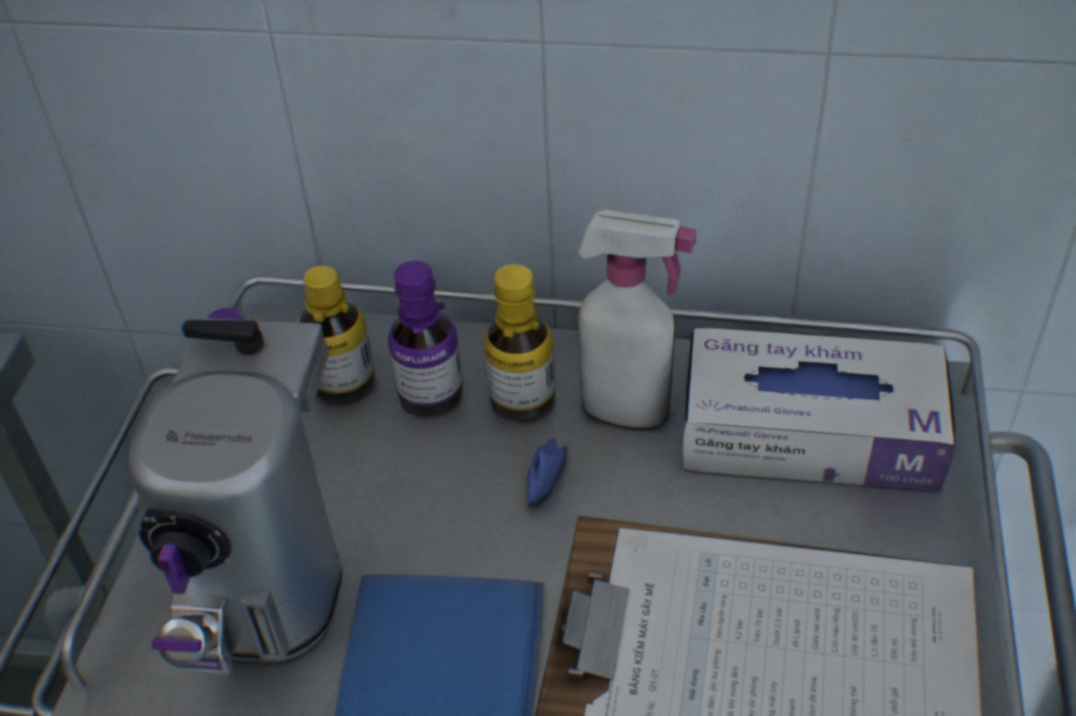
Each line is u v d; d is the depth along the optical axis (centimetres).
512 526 110.5
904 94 109.8
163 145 124.5
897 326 119.7
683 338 134.1
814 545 108.0
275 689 99.8
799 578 104.7
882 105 110.9
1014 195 115.8
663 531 109.2
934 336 119.1
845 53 107.8
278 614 96.3
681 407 119.9
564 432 118.1
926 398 110.6
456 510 112.0
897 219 119.4
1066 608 105.5
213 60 116.5
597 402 117.1
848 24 105.8
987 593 104.0
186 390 92.4
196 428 89.7
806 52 108.2
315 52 114.5
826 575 104.8
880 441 107.9
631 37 109.3
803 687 97.5
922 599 102.5
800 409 110.1
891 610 101.9
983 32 104.7
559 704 97.7
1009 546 151.7
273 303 138.3
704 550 107.3
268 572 92.7
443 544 109.4
